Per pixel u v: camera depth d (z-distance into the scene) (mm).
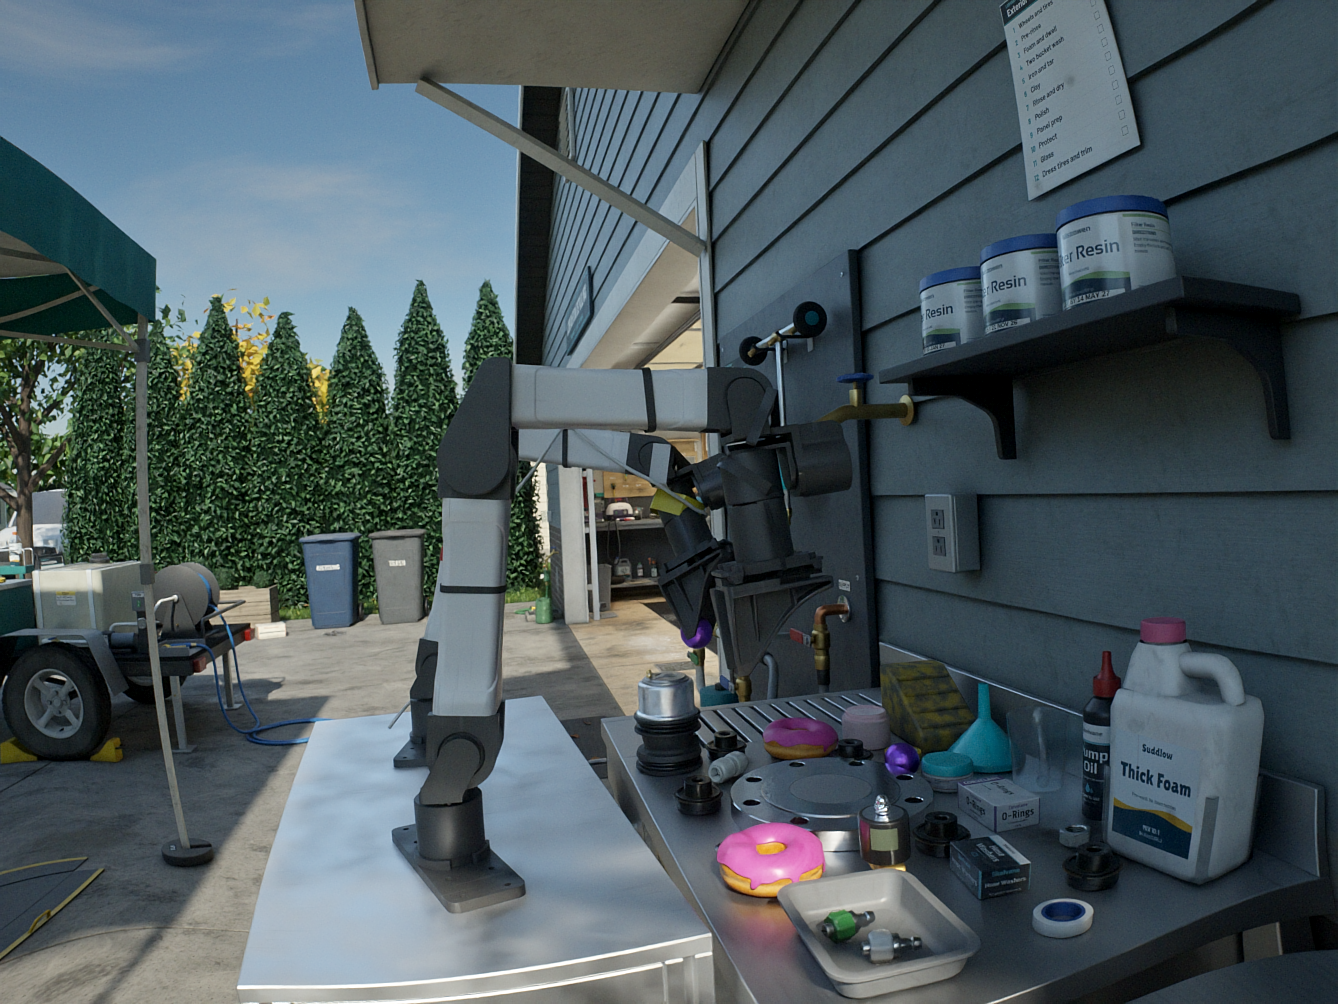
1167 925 586
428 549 10458
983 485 1184
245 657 6841
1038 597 1075
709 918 711
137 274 2540
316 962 569
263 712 4944
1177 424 836
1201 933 585
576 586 7893
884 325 1471
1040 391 1064
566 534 7882
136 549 9694
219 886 2475
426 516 10474
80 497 9513
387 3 1897
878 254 1476
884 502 1500
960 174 1197
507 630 7708
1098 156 905
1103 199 738
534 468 1133
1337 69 594
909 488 1391
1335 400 623
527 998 582
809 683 1817
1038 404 1068
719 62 2316
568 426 776
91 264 2124
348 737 1213
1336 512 632
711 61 2346
